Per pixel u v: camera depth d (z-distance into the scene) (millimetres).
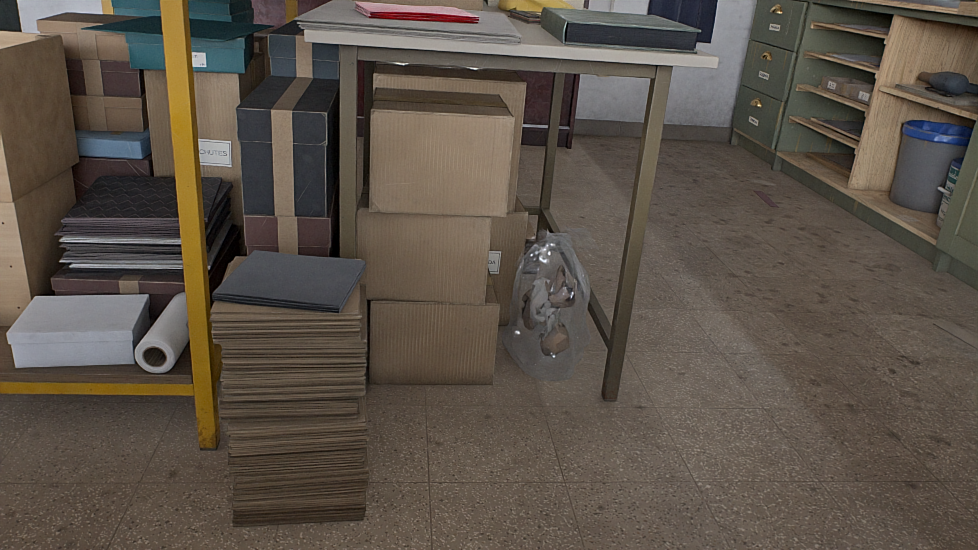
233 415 1164
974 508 1419
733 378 1801
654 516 1332
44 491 1275
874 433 1628
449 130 1442
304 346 1132
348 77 1337
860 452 1559
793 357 1923
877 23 3475
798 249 2680
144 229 1475
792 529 1327
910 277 2508
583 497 1364
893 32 2872
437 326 1617
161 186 1634
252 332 1103
